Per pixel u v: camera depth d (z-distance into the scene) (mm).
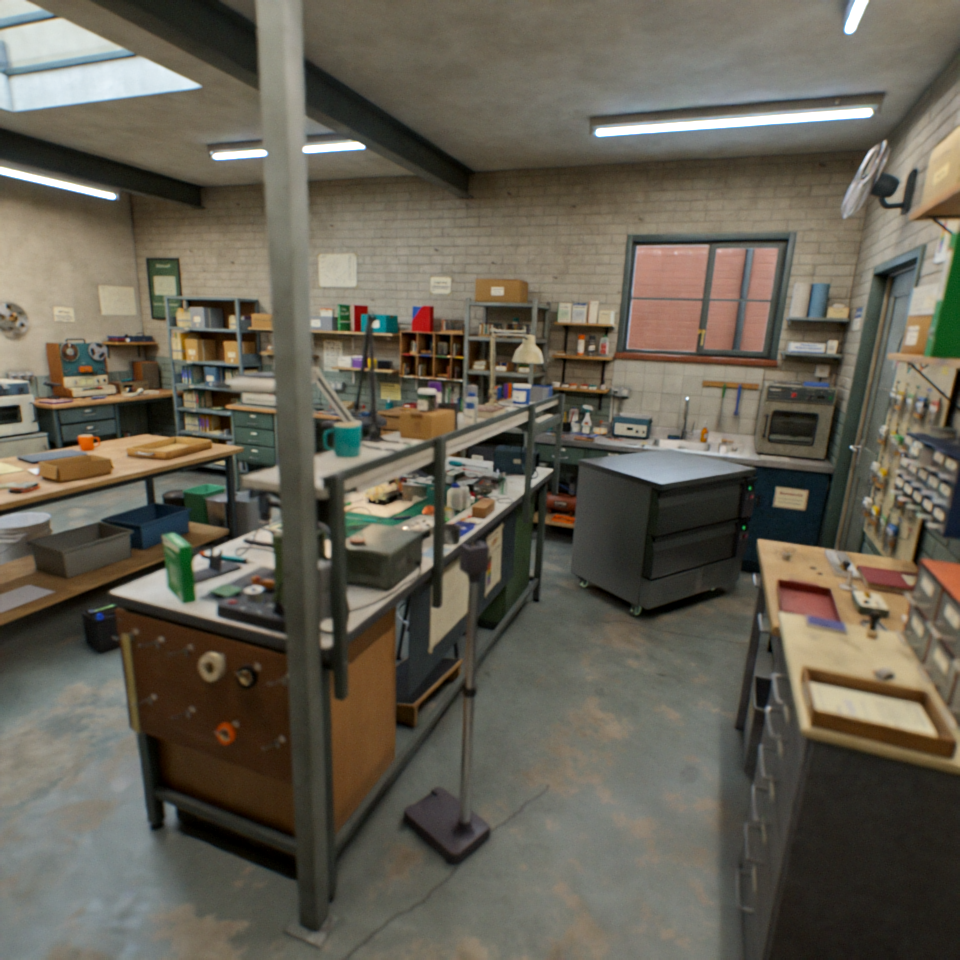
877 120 3492
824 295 4186
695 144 4060
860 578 2090
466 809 1947
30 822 2010
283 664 1674
